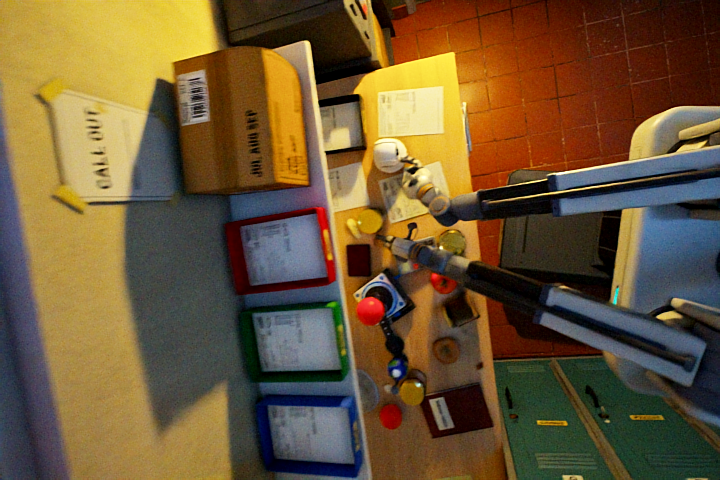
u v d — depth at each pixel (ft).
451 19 5.903
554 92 5.617
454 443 3.979
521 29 5.658
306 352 2.819
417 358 4.005
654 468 3.239
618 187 2.025
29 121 1.555
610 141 5.482
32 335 1.522
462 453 3.965
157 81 2.322
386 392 4.125
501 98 5.816
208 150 2.319
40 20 1.644
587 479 3.248
